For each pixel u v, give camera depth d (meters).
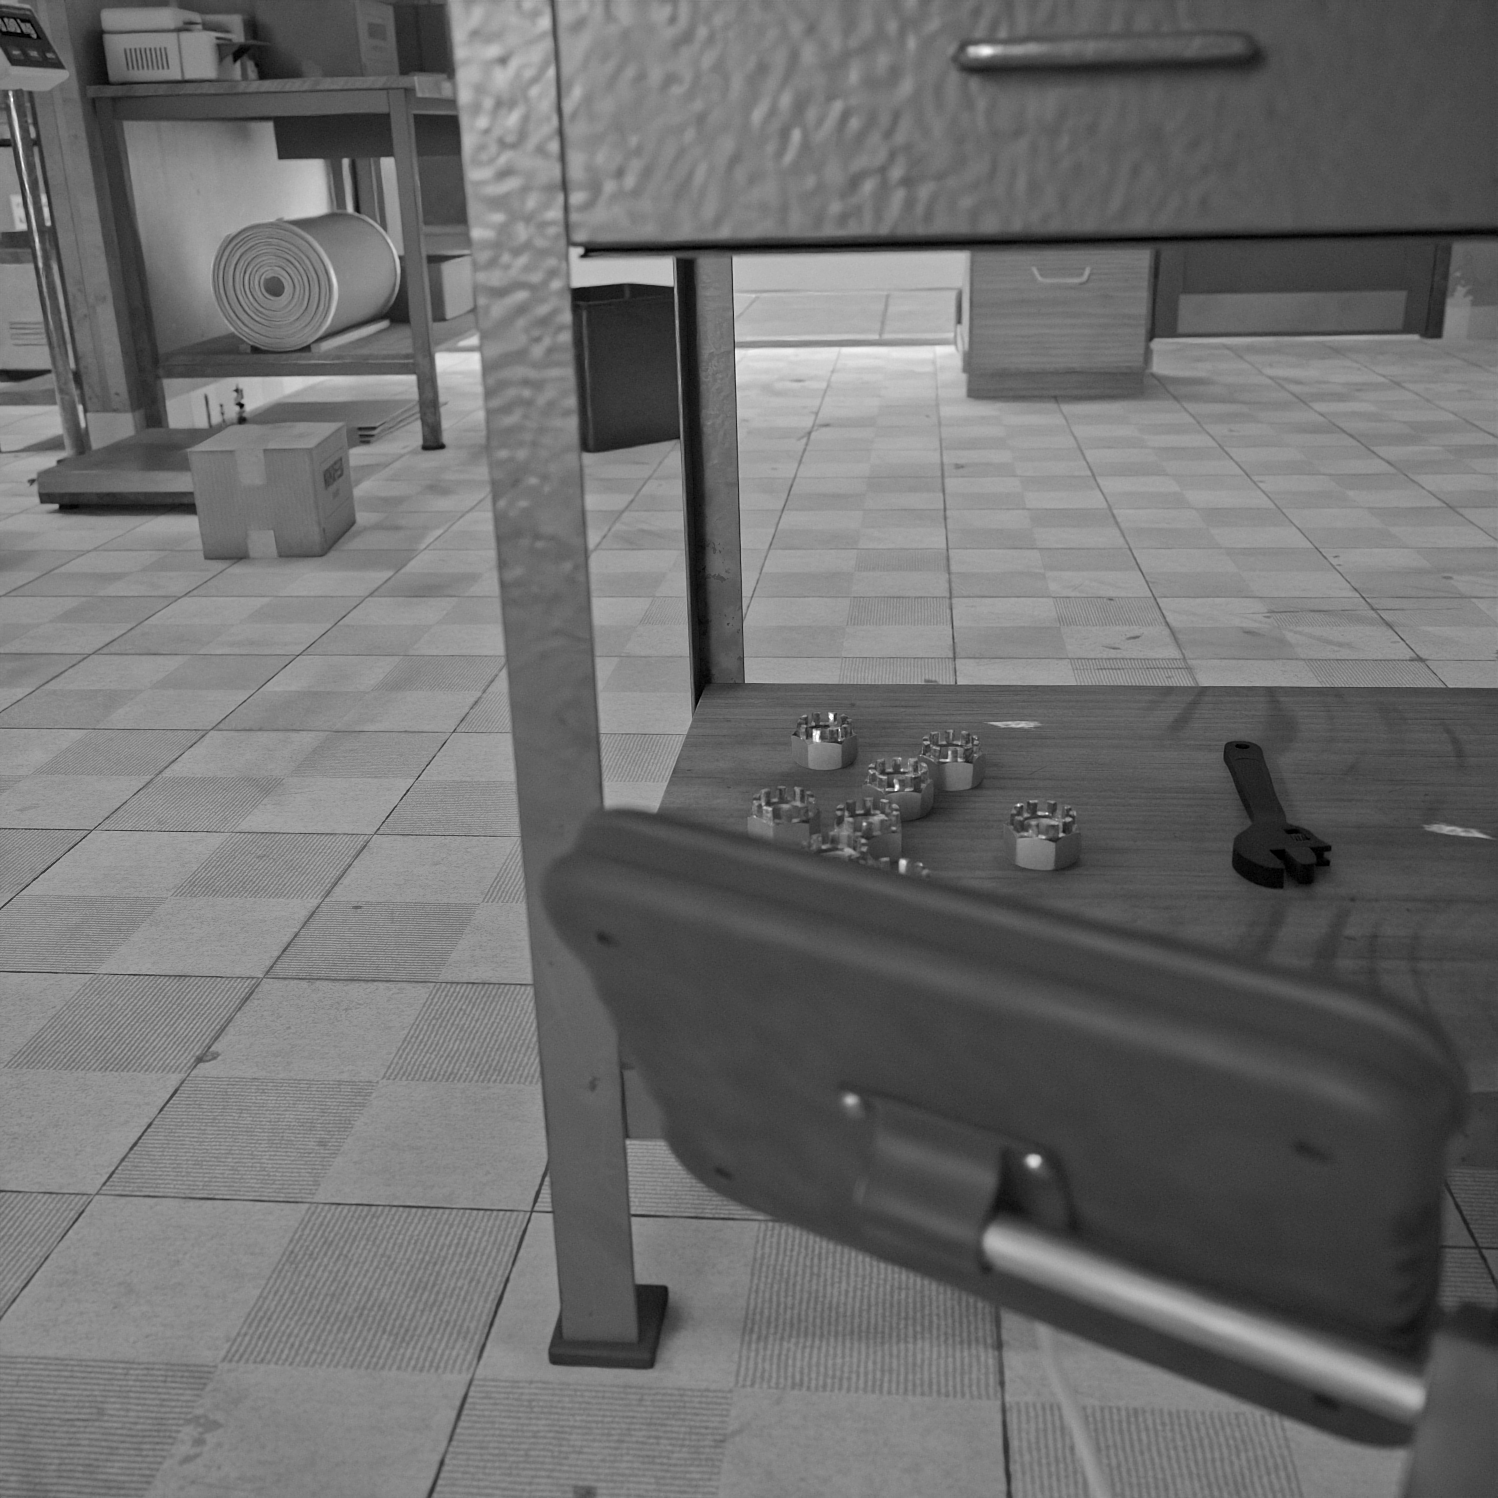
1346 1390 0.433
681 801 1.231
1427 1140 0.391
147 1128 1.185
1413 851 1.114
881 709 1.414
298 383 4.740
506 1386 0.931
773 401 4.303
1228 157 0.670
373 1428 0.903
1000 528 2.881
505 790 1.782
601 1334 0.943
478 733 1.955
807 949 0.470
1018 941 0.449
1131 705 1.408
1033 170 0.679
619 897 0.506
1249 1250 0.460
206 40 3.503
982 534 2.842
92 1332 0.982
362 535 2.956
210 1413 0.917
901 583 2.550
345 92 3.492
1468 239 0.706
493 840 1.656
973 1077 0.470
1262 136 0.666
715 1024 0.532
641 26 0.674
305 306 3.743
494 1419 0.907
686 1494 0.853
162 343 3.897
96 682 2.180
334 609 2.492
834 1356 0.947
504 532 0.774
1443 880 1.071
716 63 0.676
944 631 2.301
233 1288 1.016
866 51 0.669
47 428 4.189
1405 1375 0.426
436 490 3.320
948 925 0.460
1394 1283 0.435
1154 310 5.213
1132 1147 0.452
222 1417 0.913
